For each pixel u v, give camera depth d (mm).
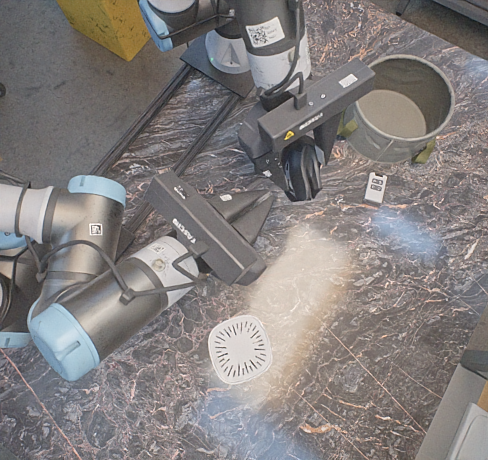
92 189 417
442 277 773
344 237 794
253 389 708
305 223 801
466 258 785
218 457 677
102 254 351
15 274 538
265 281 765
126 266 352
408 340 737
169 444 681
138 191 816
